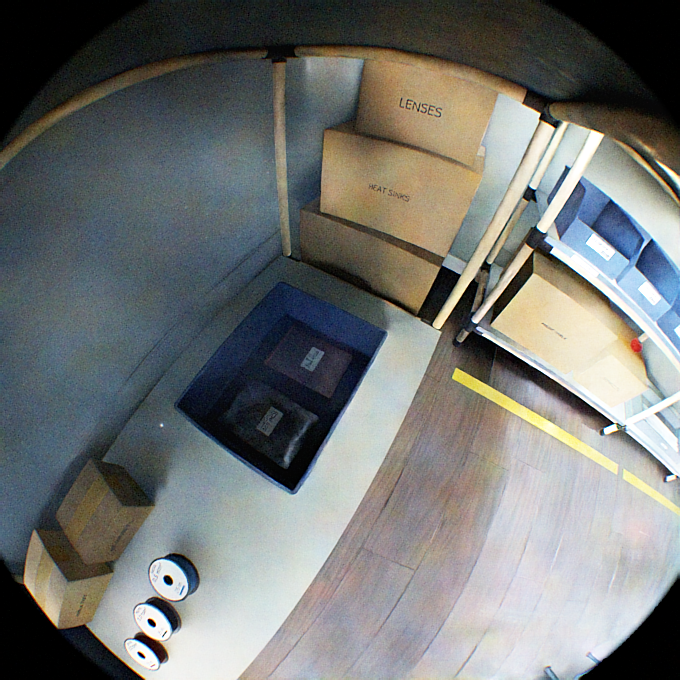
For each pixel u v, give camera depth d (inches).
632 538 20.85
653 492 25.00
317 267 35.53
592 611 14.89
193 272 22.49
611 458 29.67
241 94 14.40
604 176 19.12
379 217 26.07
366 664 15.48
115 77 4.90
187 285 22.59
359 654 16.32
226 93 13.25
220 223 22.29
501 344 32.70
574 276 25.09
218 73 11.23
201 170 16.68
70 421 14.23
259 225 27.79
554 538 23.55
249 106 15.98
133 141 10.06
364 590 20.95
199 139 14.51
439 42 5.18
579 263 18.43
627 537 21.26
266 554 16.53
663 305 14.05
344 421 23.06
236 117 15.82
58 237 8.91
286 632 17.35
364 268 31.28
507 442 30.91
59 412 12.93
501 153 26.56
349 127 20.92
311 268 32.26
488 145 26.69
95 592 9.37
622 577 16.85
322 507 19.10
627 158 14.63
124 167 10.74
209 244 22.53
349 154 21.31
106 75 3.83
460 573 22.04
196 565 14.96
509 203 15.02
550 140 20.85
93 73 2.47
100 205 10.74
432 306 41.60
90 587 8.88
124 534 13.50
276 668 14.24
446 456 29.60
